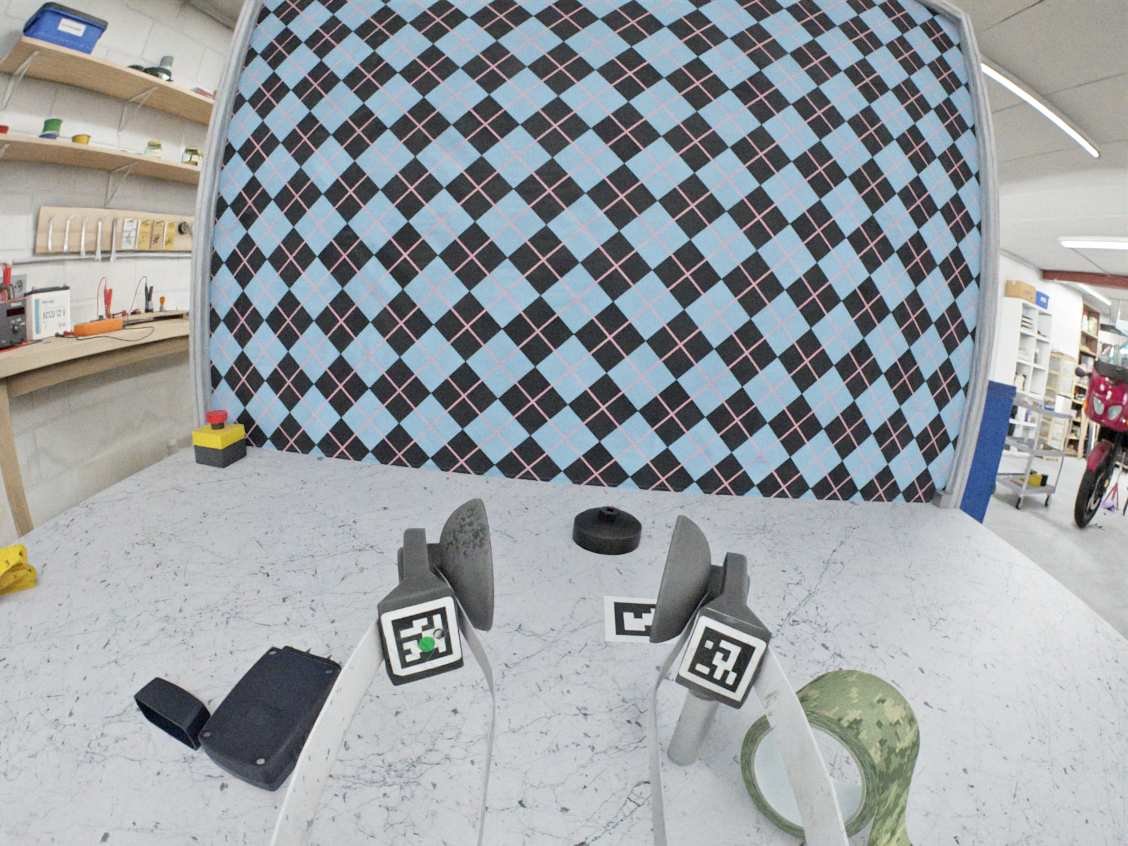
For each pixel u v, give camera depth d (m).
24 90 0.489
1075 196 1.722
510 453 0.738
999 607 0.392
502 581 0.473
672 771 0.255
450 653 0.111
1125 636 0.899
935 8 0.480
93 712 0.179
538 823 0.213
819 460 0.722
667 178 0.632
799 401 0.701
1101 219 1.734
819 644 0.382
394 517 0.582
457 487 0.694
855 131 0.589
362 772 0.230
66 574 0.301
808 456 0.721
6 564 0.225
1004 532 2.167
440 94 0.609
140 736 0.185
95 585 0.308
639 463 0.734
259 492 0.591
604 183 0.638
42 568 0.288
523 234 0.660
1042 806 0.125
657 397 0.709
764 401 0.704
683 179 0.631
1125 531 1.913
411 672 0.105
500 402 0.720
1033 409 2.393
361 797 0.211
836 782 0.216
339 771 0.226
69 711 0.165
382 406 0.728
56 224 0.877
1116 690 0.182
